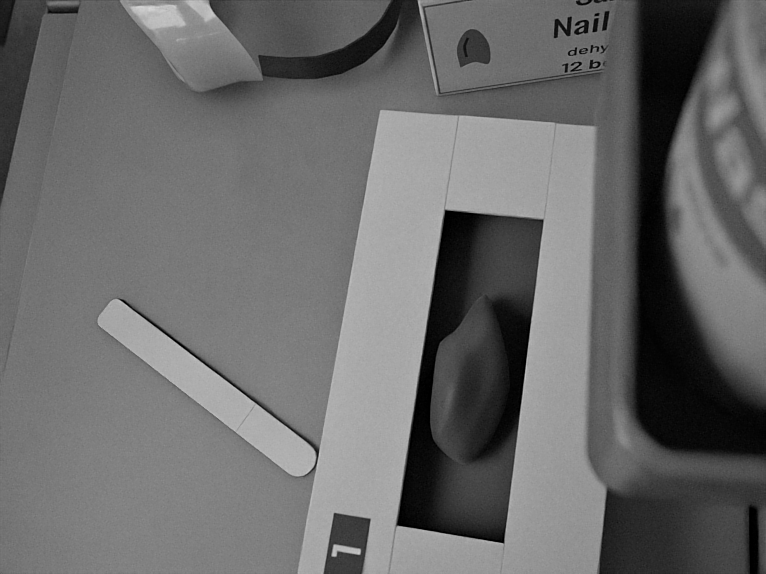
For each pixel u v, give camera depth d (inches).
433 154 15.91
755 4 3.69
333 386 15.00
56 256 19.61
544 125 15.74
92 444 18.27
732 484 5.33
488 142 15.81
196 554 17.33
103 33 21.07
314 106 19.68
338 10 20.27
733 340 5.73
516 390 15.45
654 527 16.21
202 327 18.62
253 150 19.60
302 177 19.24
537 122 15.78
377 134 16.19
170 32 17.76
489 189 15.56
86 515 17.88
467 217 16.47
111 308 18.93
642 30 7.29
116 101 20.49
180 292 18.92
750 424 7.31
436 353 15.85
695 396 7.44
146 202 19.64
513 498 14.06
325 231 18.81
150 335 18.63
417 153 15.96
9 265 20.71
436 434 14.64
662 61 7.75
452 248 16.35
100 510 17.86
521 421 14.37
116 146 20.16
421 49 19.67
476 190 15.59
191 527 17.49
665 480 5.49
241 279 18.79
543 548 13.78
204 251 19.10
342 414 14.85
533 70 18.47
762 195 4.19
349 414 14.83
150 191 19.71
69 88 20.79
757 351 5.56
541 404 14.40
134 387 18.48
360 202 18.87
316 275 18.56
